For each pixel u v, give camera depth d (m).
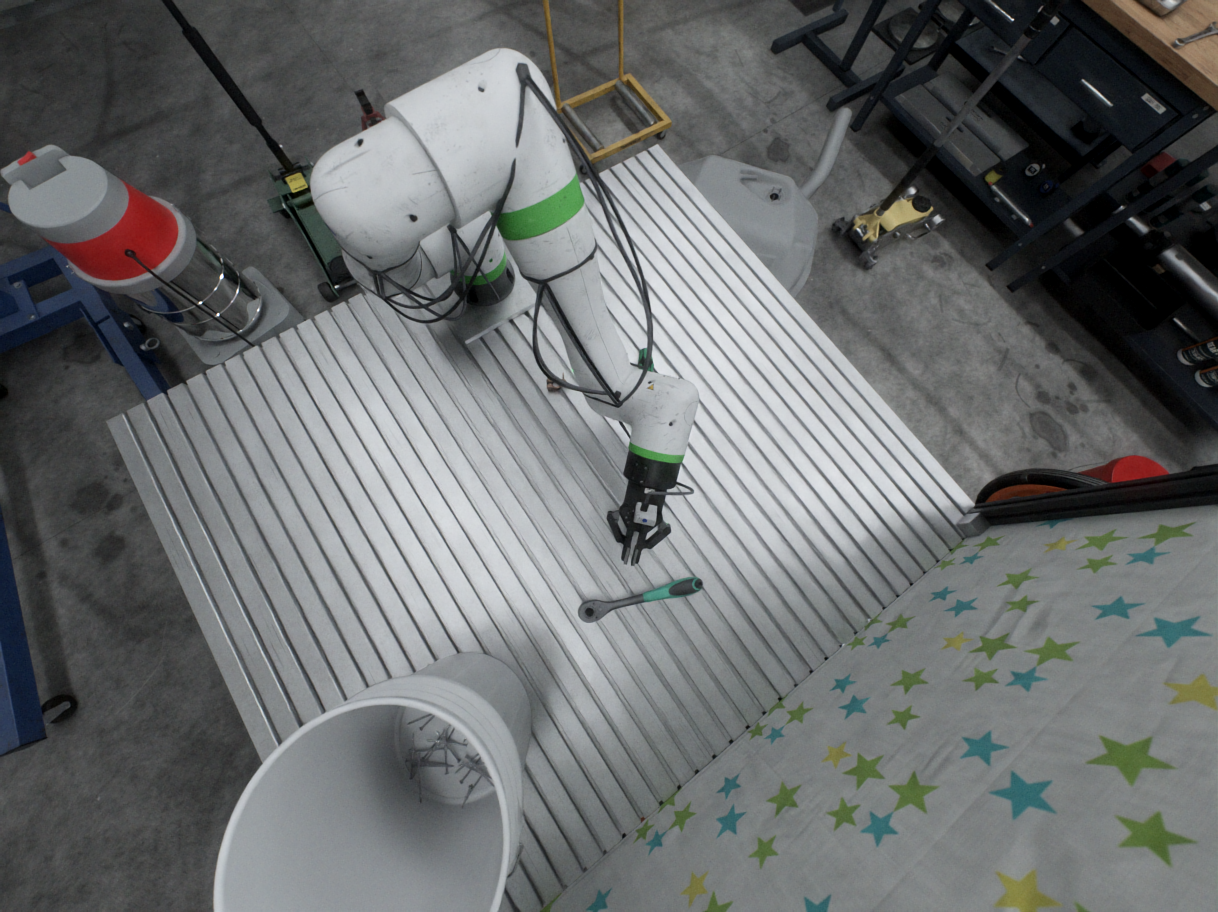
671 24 2.504
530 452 0.932
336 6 2.386
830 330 2.032
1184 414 2.026
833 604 0.898
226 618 0.814
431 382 0.960
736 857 0.572
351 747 0.642
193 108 2.149
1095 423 1.986
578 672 0.836
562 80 2.341
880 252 2.167
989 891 0.373
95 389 1.756
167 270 1.317
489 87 0.420
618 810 0.771
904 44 1.983
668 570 0.884
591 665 0.830
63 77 2.152
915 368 2.005
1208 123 2.554
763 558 0.902
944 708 0.574
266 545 0.856
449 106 0.410
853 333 2.035
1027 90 2.173
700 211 1.132
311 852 0.535
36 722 1.340
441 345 0.998
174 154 2.072
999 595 0.704
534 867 0.742
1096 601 0.573
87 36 2.228
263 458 0.895
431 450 0.920
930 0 1.831
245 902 0.442
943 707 0.577
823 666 0.844
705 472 0.943
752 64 2.458
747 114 2.356
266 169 2.080
